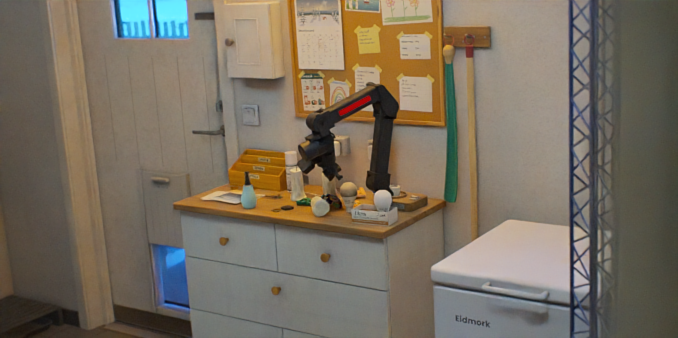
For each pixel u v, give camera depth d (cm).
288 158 363.5
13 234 492.1
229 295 357.6
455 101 327.8
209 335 368.4
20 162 475.7
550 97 313.0
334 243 324.4
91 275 470.7
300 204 344.7
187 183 427.9
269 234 339.8
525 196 326.0
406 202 330.5
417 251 331.5
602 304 20.1
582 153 311.2
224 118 392.3
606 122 19.1
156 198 440.6
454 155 333.0
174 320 455.0
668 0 17.9
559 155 315.8
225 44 371.0
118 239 464.7
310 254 331.3
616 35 18.6
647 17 18.2
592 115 187.6
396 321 323.6
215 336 366.7
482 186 334.3
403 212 330.3
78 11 444.8
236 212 343.6
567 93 309.5
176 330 455.8
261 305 349.6
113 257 469.7
